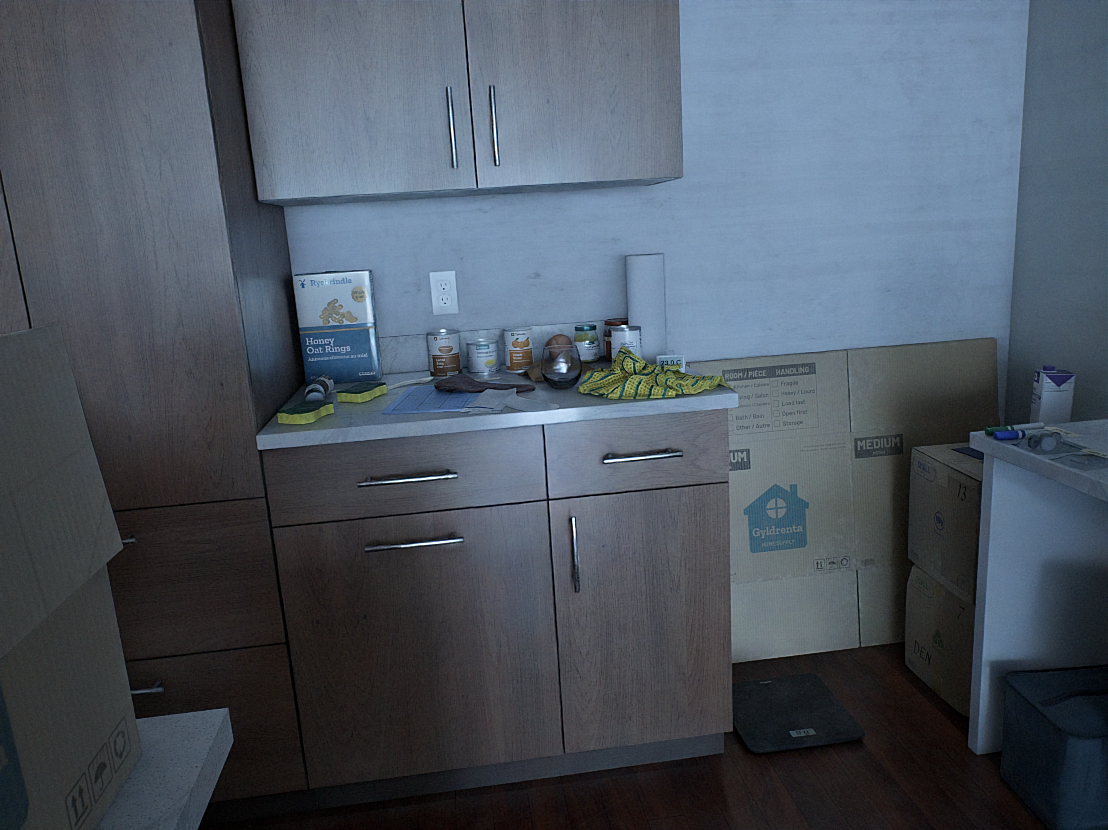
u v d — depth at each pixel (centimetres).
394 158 184.1
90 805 52.8
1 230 150.6
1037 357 237.8
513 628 180.3
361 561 172.6
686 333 235.6
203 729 63.8
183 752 61.0
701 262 231.9
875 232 236.7
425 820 185.2
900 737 203.8
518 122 186.0
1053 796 167.7
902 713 213.4
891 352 240.4
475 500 173.1
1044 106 226.6
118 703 57.7
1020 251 241.0
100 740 54.8
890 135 231.4
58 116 148.0
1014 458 168.6
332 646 175.7
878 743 202.1
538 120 186.5
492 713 183.9
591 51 184.9
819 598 243.9
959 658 209.1
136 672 171.2
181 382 160.3
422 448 169.3
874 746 201.0
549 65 184.3
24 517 46.6
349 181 183.9
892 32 225.6
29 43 145.0
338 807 191.2
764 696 220.5
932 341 246.0
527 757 187.3
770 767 195.7
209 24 155.6
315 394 181.0
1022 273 240.9
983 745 195.3
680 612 184.8
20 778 45.5
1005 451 171.2
